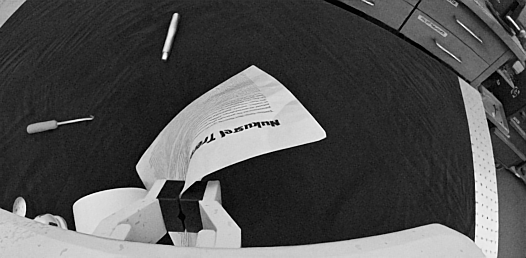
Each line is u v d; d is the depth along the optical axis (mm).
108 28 371
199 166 87
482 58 646
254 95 140
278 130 97
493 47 572
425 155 372
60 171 248
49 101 284
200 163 88
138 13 399
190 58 367
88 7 392
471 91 513
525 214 1256
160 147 239
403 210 319
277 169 313
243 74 251
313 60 414
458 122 436
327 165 328
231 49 390
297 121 102
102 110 300
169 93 332
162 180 93
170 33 365
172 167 173
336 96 386
